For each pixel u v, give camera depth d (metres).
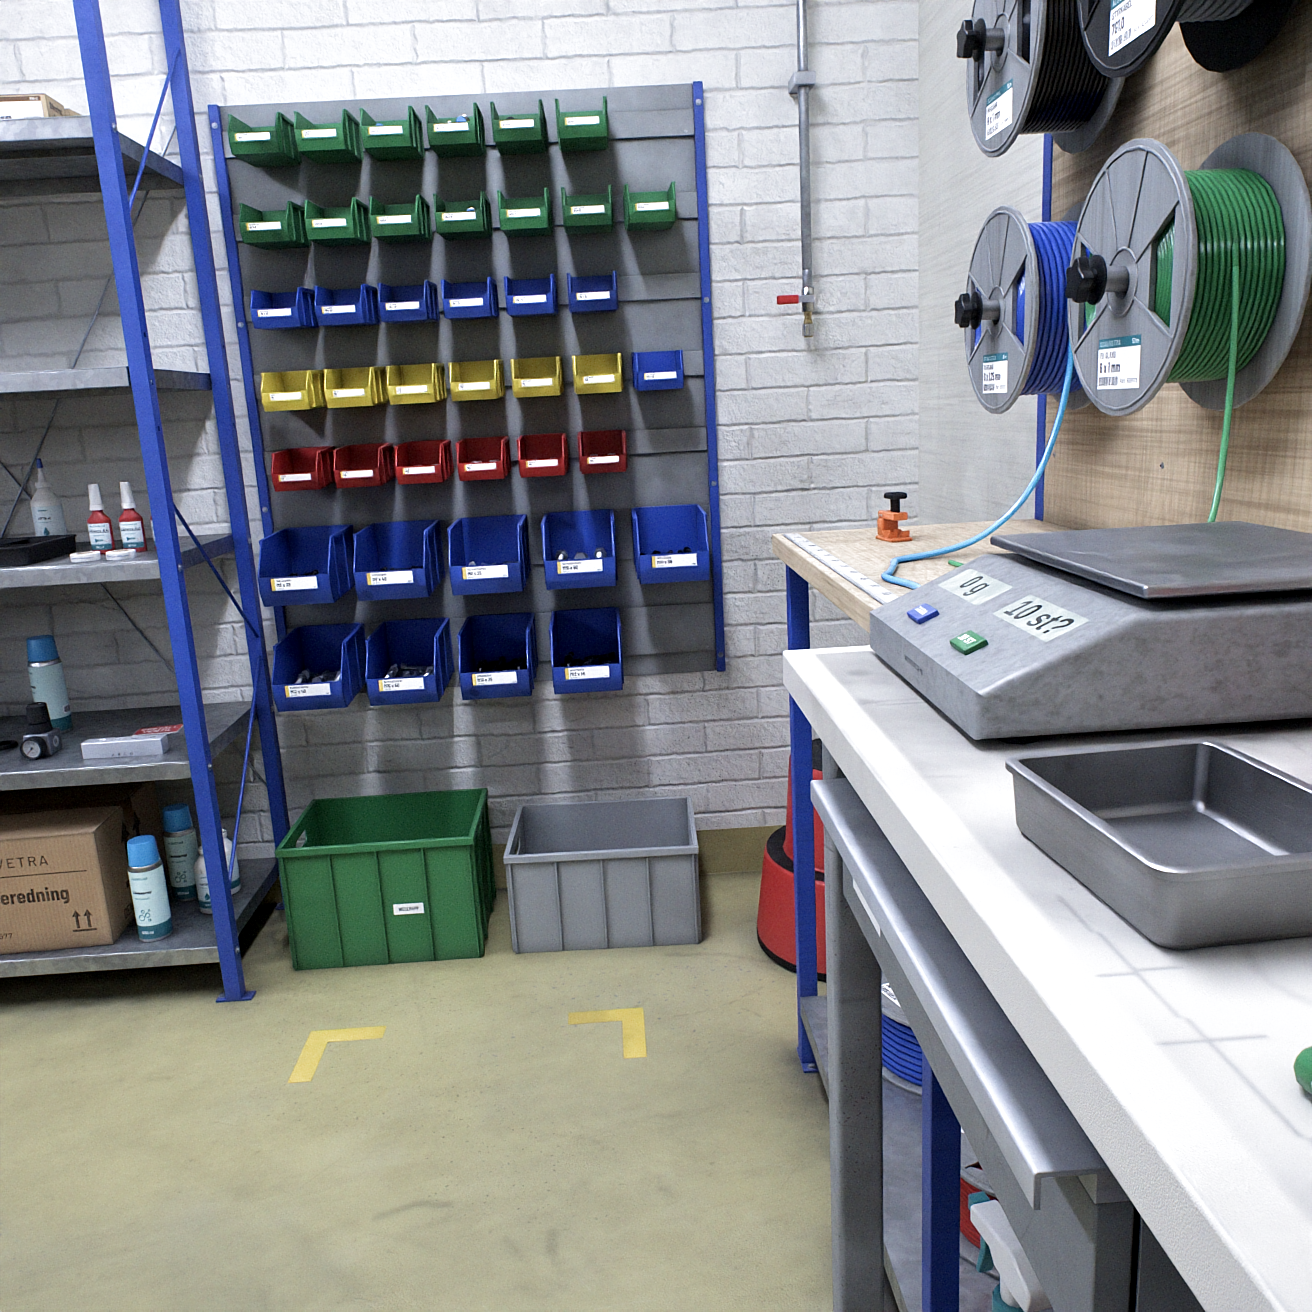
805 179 2.238
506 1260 1.462
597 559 2.195
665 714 2.537
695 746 2.557
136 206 2.253
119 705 2.479
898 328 2.369
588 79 2.236
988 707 0.620
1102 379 1.135
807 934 1.797
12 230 2.253
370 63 2.213
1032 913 0.433
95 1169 1.689
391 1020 2.061
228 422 2.313
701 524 2.301
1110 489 1.435
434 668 2.236
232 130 2.091
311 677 2.424
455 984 2.178
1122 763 0.515
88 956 2.127
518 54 2.220
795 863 1.778
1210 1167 0.289
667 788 2.576
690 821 2.367
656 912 2.270
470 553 2.418
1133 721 0.625
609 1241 1.485
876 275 2.343
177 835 2.311
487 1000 2.112
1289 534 0.773
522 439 2.322
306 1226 1.545
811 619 2.502
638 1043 1.941
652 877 2.252
